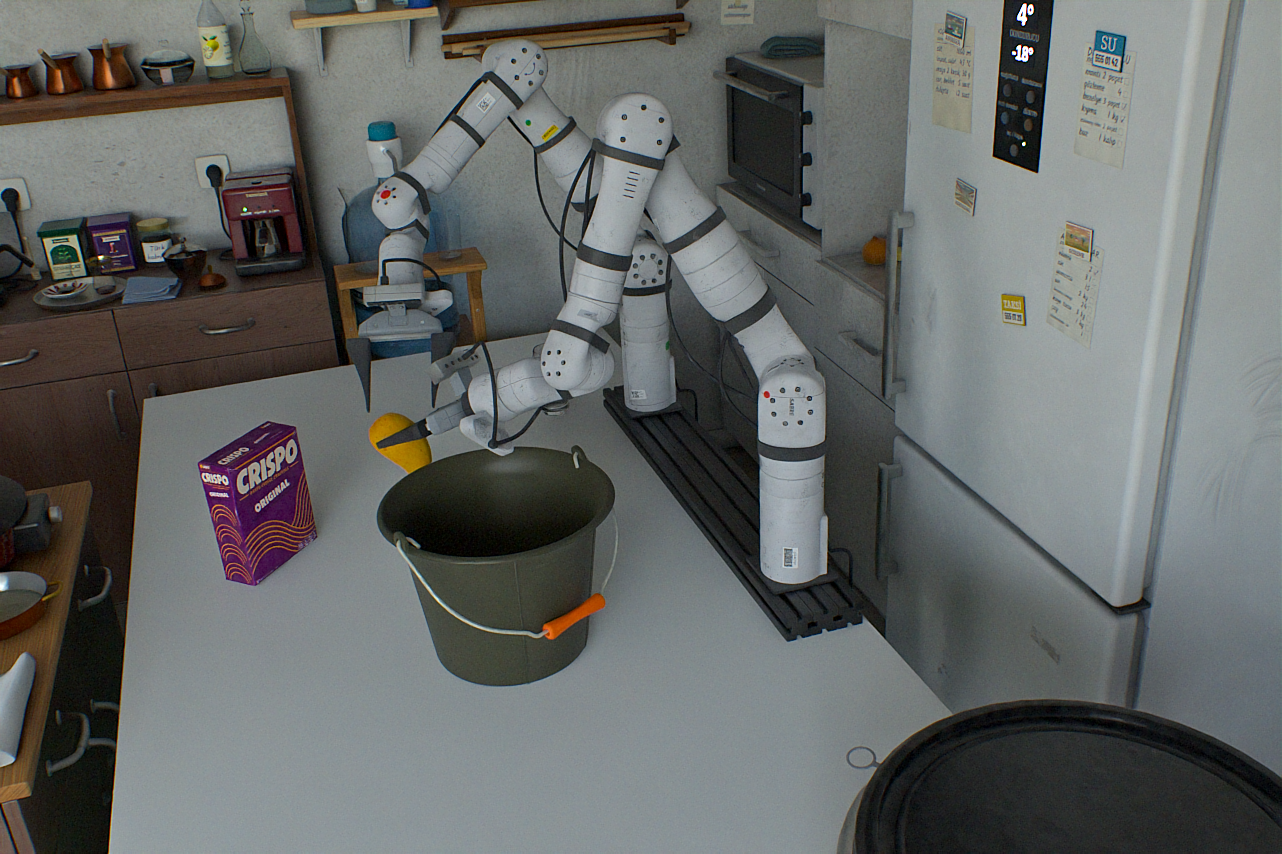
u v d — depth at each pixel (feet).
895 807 3.699
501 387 5.480
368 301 6.116
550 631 5.296
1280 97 4.962
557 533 5.945
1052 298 5.902
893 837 3.590
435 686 5.531
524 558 5.029
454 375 5.675
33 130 9.753
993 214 6.268
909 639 8.094
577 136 6.996
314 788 4.963
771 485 5.686
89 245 10.221
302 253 9.871
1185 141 4.913
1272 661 6.370
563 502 5.867
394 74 10.405
